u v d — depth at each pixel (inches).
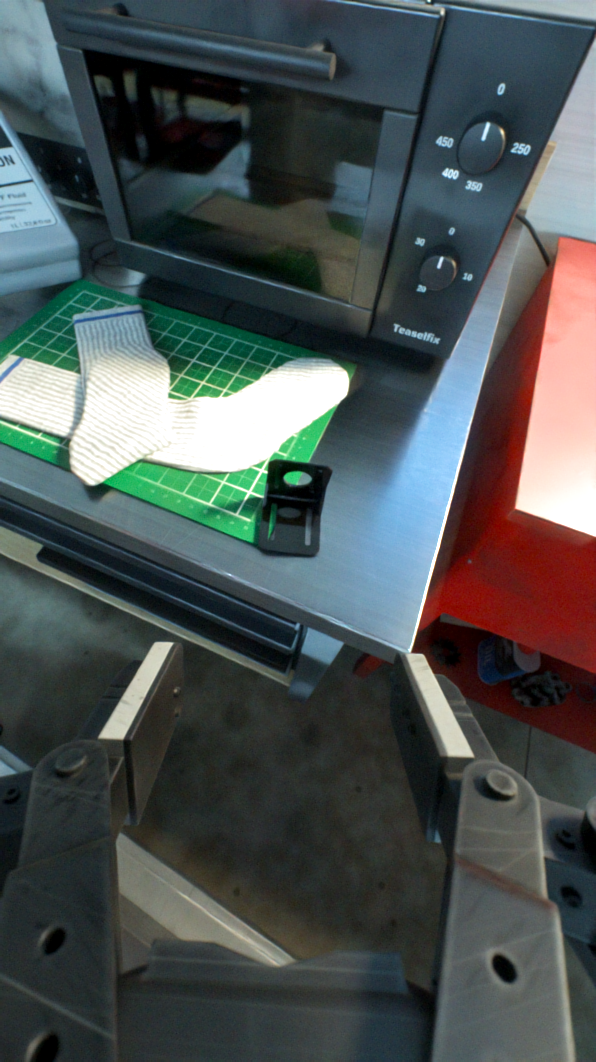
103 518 13.61
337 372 17.10
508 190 12.28
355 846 37.68
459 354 18.46
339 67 11.23
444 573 21.61
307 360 17.42
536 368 19.23
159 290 20.03
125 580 23.79
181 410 15.59
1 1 16.71
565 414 17.03
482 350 18.66
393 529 13.80
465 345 18.79
